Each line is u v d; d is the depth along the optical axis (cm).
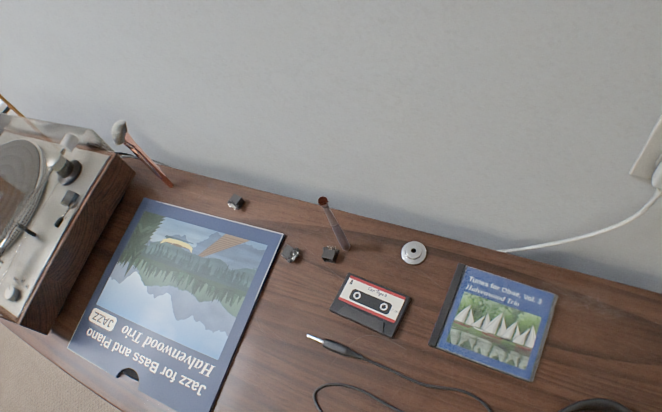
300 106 56.5
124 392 65.5
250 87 57.0
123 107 78.3
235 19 46.1
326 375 59.7
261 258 70.2
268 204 75.7
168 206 80.3
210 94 62.4
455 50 38.4
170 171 85.3
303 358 61.7
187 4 46.5
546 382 52.0
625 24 28.4
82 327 72.4
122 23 54.1
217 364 63.5
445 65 40.6
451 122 47.6
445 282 61.8
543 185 50.3
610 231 52.2
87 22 56.8
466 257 62.8
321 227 71.0
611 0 27.3
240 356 64.0
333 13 40.3
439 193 62.0
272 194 76.5
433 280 62.4
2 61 81.0
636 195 44.1
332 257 66.2
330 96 52.2
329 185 73.8
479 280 59.7
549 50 33.9
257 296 67.4
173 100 68.4
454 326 57.7
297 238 71.1
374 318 60.7
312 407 58.1
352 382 58.4
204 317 67.7
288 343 63.3
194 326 67.4
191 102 66.7
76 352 70.3
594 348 52.2
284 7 41.9
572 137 41.4
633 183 42.8
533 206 55.0
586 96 36.2
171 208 79.8
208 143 77.9
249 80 55.6
